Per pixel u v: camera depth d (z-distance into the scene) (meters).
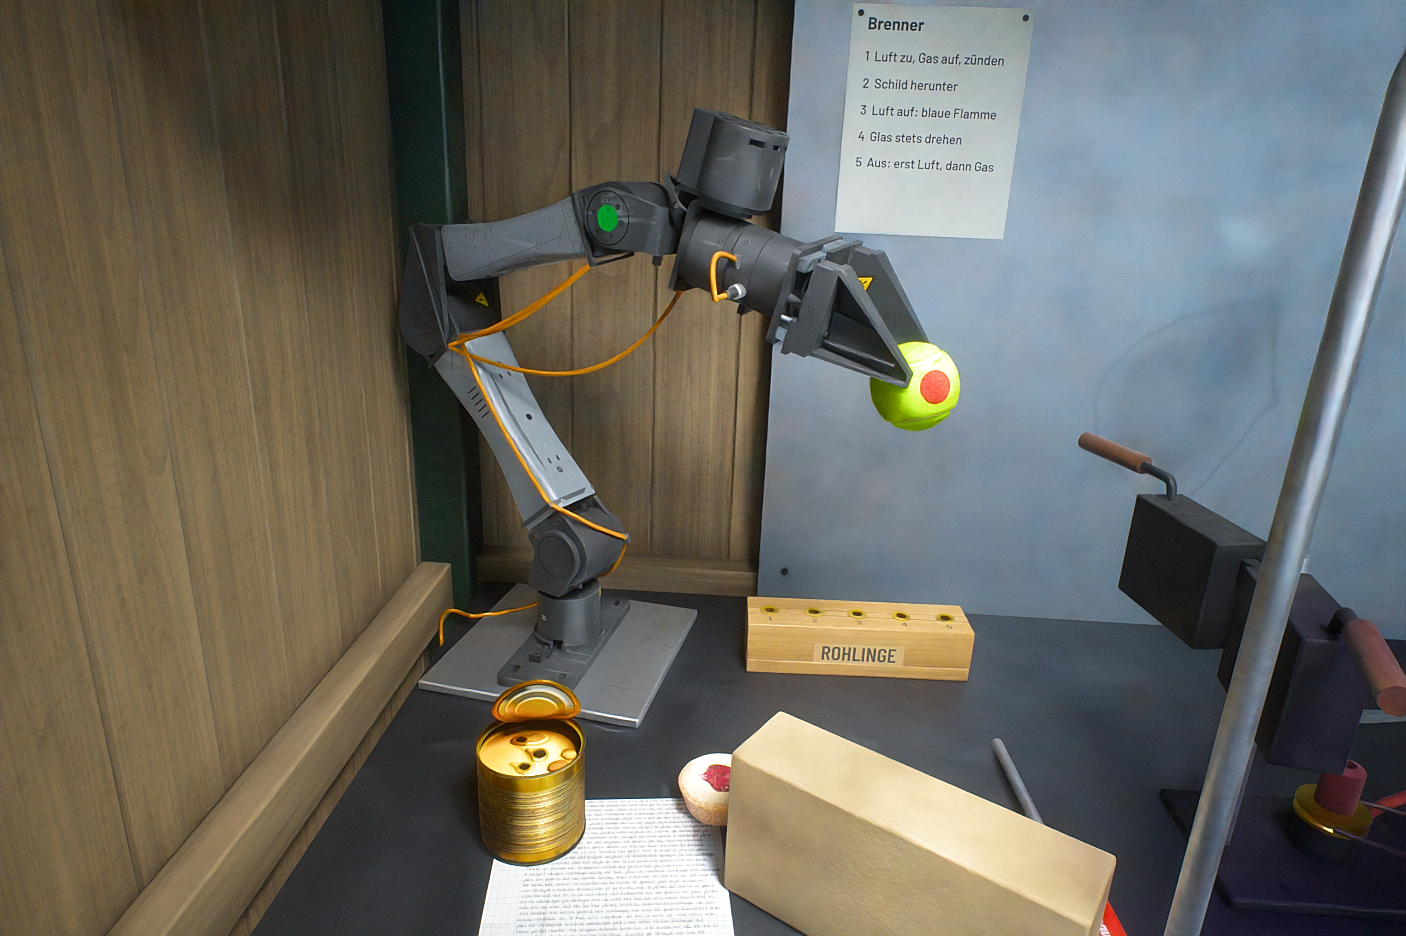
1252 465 0.960
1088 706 0.863
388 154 0.890
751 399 1.019
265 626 0.705
